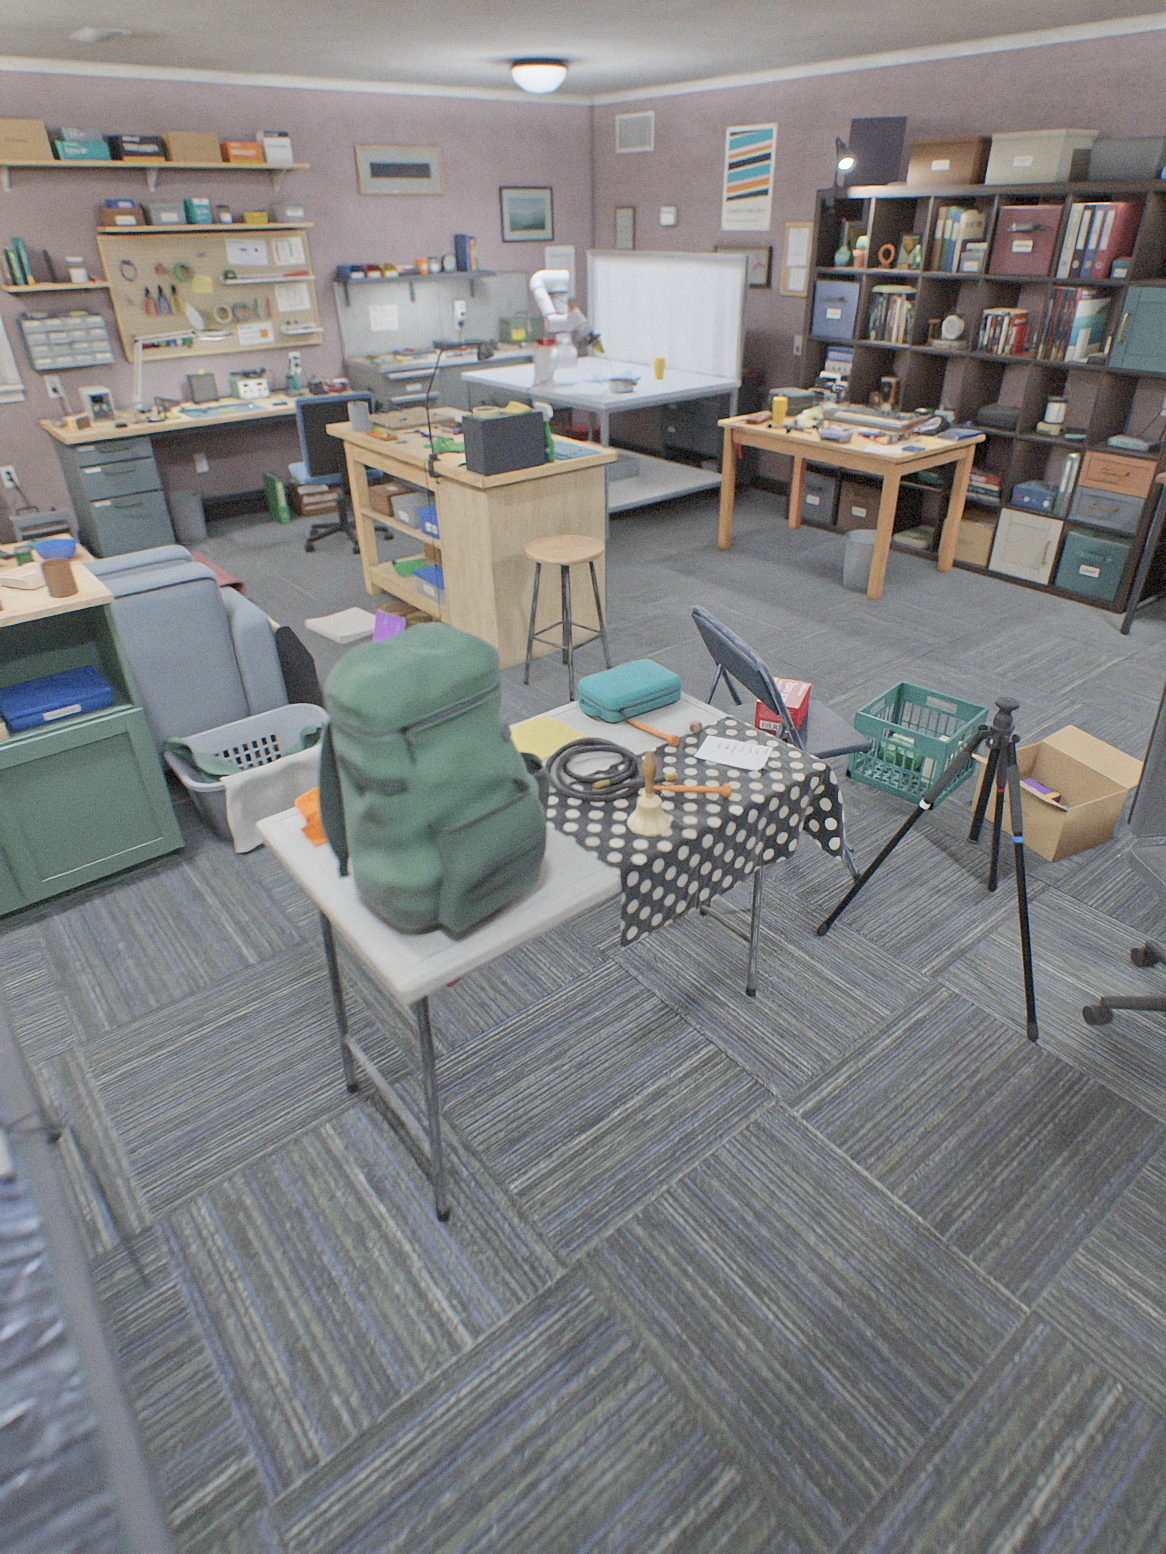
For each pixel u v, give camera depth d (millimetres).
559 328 5275
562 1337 1675
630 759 1961
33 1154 1215
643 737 2066
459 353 6317
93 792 2630
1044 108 4443
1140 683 3905
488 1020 2332
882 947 2542
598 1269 1782
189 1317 1715
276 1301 1738
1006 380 5019
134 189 5157
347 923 1544
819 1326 1686
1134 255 3998
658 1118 2075
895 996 2384
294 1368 1637
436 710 1377
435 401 6258
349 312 6151
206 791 2821
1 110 4680
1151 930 2586
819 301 5281
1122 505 4384
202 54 4608
